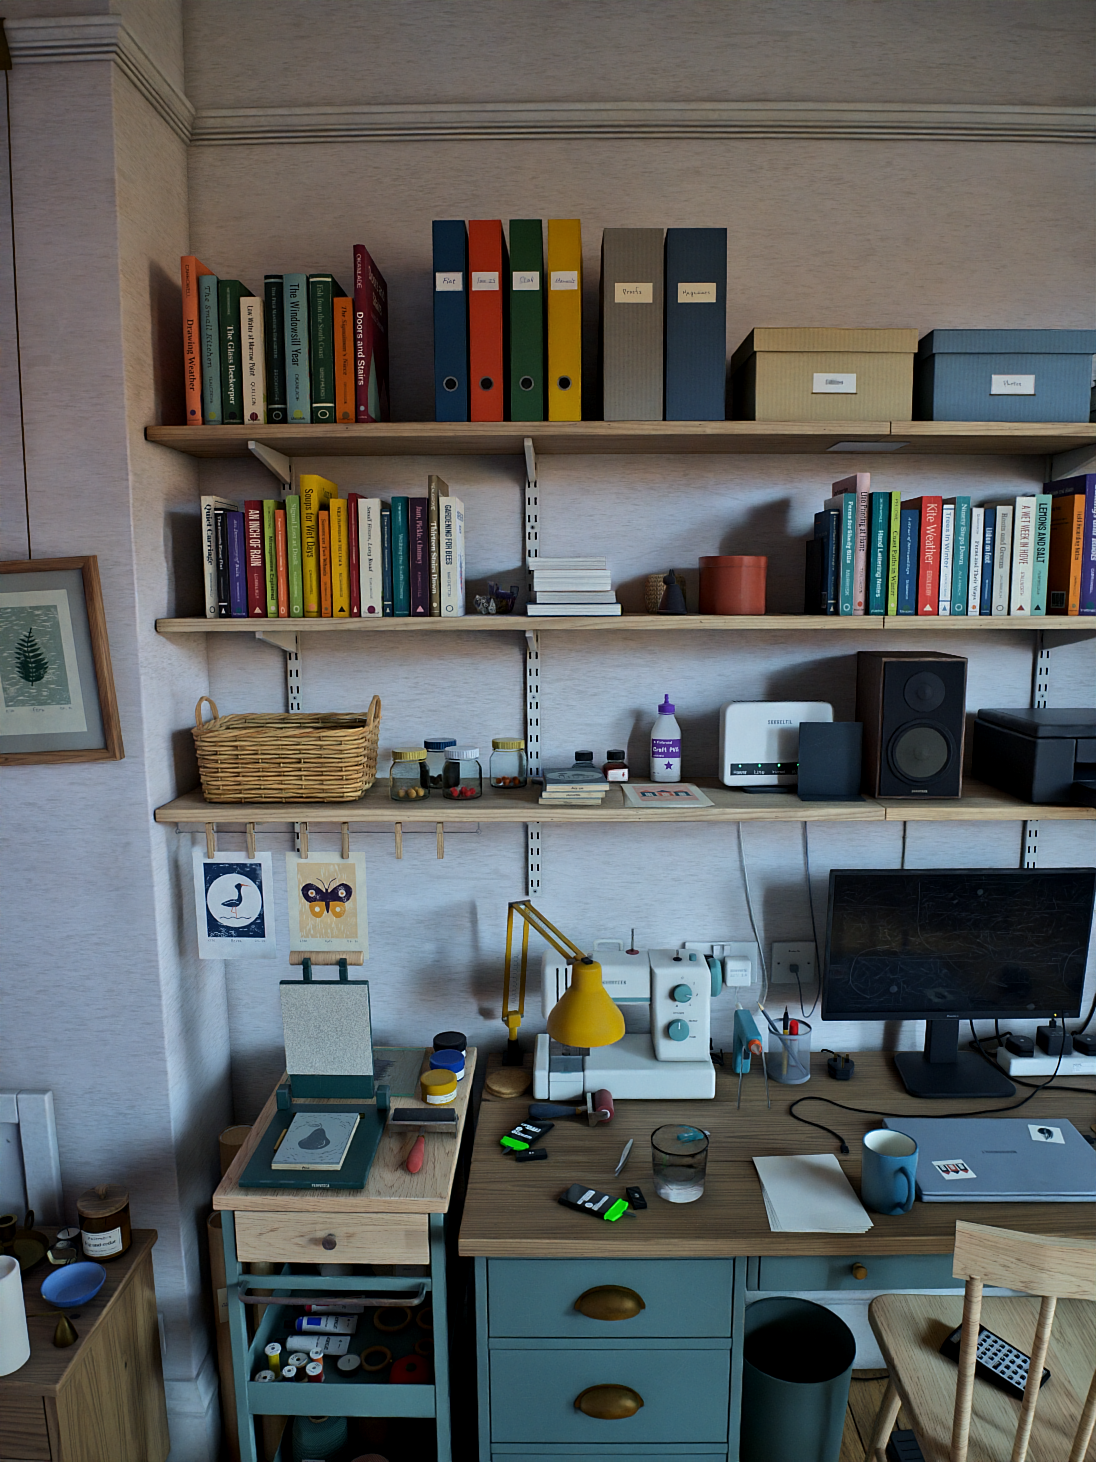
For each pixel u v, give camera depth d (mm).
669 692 1918
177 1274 1764
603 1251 1410
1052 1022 1898
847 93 1761
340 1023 1631
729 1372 1466
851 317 1816
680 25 1747
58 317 1532
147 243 1620
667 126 1762
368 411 1621
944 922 1819
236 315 1604
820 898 1973
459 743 1935
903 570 1652
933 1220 1441
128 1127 1724
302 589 1668
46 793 1640
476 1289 1448
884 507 1633
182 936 1780
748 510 1868
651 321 1584
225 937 1701
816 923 1980
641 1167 1589
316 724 1889
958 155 1774
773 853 1961
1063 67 1749
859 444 1701
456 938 1991
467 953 1996
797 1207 1474
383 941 1994
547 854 1965
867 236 1796
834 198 1787
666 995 1792
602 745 1933
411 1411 1513
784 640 1901
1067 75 1751
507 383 1704
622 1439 1483
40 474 1566
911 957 1834
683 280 1575
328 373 1612
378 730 1851
